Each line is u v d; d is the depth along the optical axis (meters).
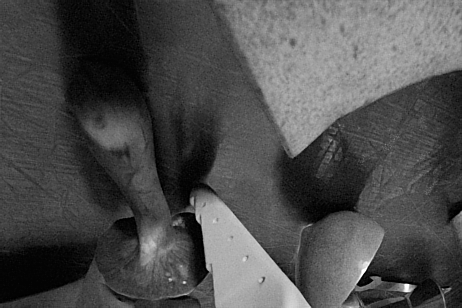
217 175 0.117
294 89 0.063
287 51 0.056
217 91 0.091
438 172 0.160
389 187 0.158
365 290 0.282
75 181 0.101
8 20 0.065
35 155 0.090
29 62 0.072
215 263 0.089
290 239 0.171
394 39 0.060
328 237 0.139
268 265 0.082
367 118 0.116
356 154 0.130
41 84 0.076
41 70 0.074
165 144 0.100
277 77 0.059
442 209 0.195
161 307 0.188
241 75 0.089
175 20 0.074
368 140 0.126
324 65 0.060
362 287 0.264
